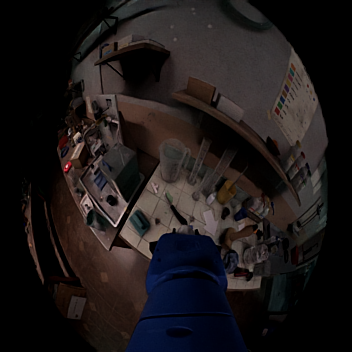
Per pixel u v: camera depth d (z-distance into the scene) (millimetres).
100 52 244
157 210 499
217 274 63
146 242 404
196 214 528
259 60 125
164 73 354
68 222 791
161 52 235
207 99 272
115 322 357
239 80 239
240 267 377
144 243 399
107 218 433
